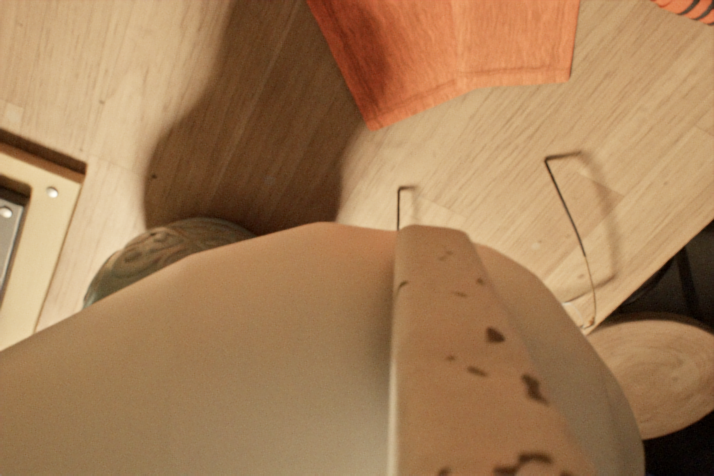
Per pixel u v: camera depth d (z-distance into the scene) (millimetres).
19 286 487
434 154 428
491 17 365
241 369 53
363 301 57
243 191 447
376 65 389
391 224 463
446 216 458
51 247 464
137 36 383
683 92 400
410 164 432
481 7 360
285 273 61
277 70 394
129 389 54
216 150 428
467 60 379
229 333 56
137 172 439
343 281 59
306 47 385
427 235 59
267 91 402
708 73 393
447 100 402
